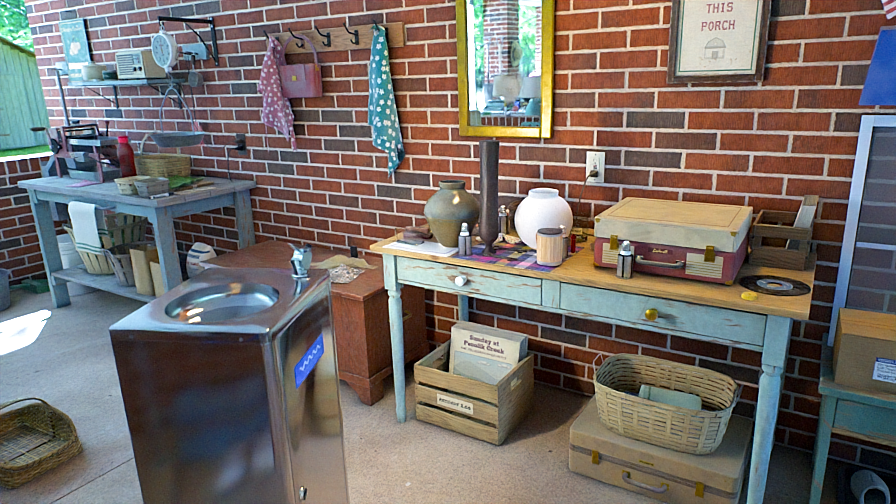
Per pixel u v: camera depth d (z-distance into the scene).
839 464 2.080
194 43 3.342
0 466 2.058
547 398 2.559
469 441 2.273
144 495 1.179
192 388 1.095
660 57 2.081
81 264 3.974
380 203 2.913
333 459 1.409
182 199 2.981
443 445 2.253
